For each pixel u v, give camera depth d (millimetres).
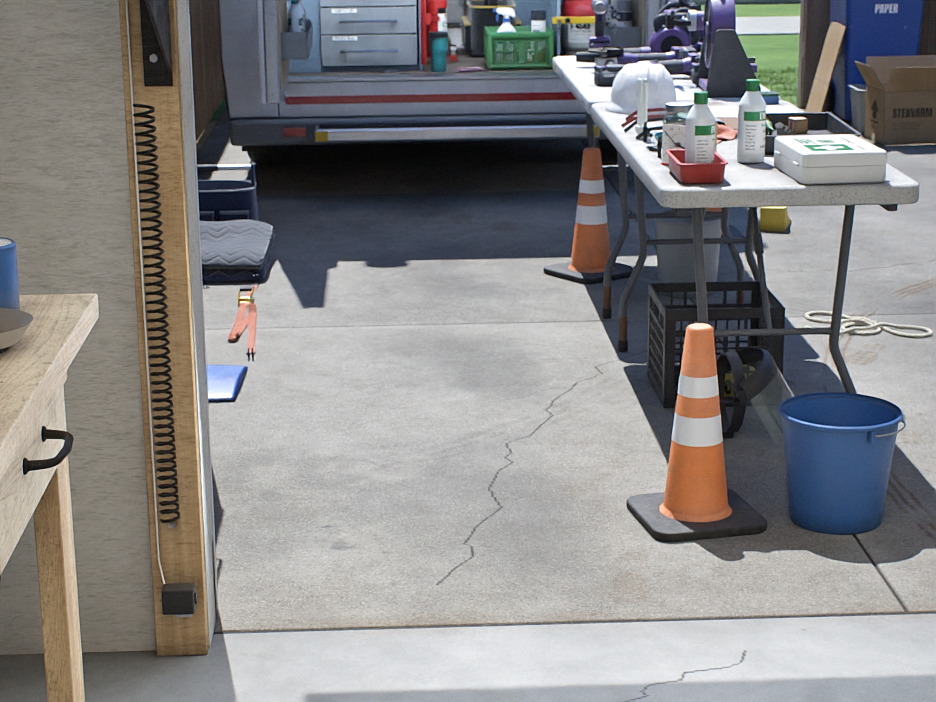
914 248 7104
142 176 3337
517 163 9110
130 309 3430
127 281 3416
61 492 2583
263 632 3696
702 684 3436
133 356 3454
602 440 4852
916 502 4371
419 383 5387
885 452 4131
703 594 3848
